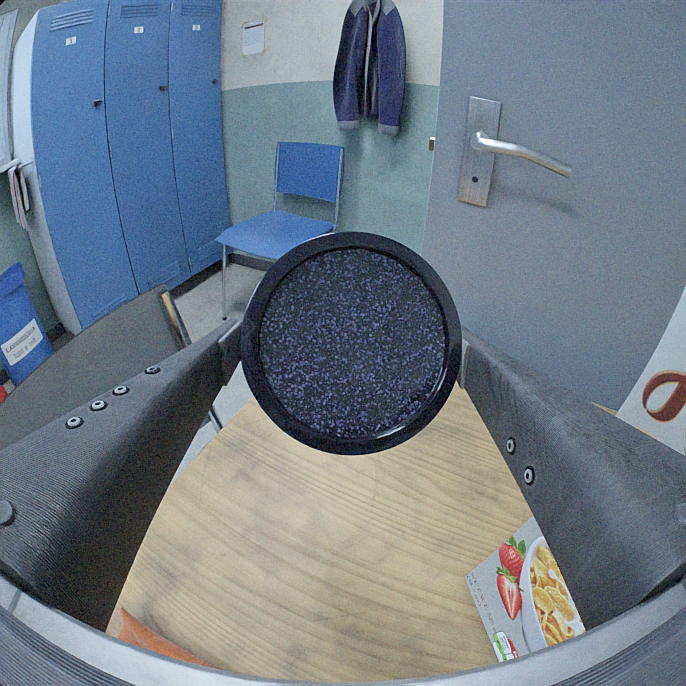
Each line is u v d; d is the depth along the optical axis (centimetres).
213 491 32.1
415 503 32.2
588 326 46.3
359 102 132.5
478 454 36.6
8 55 54.6
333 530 29.9
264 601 24.0
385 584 25.8
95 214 123.5
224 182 190.4
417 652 20.6
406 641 21.5
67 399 35.1
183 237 178.8
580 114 30.7
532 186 39.7
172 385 6.3
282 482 33.6
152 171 142.7
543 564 15.8
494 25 28.3
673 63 17.5
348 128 135.9
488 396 7.7
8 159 94.5
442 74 35.8
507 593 19.2
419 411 9.1
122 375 42.8
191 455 116.6
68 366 34.8
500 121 36.6
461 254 50.2
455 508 31.7
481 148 34.9
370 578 26.3
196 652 19.1
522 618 17.0
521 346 53.9
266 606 23.6
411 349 9.2
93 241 127.8
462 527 30.0
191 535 28.1
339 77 122.9
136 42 94.3
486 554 27.6
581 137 32.5
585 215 38.1
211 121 160.8
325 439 8.5
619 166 31.8
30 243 128.6
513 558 18.9
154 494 5.0
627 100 25.8
